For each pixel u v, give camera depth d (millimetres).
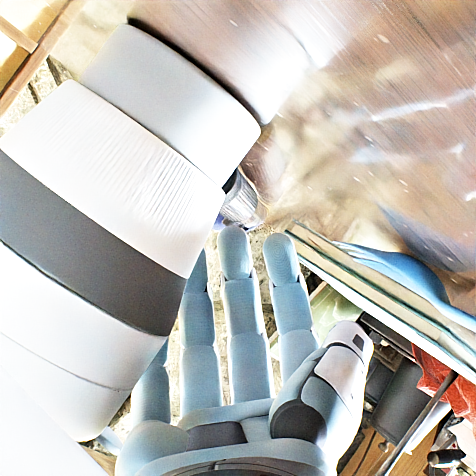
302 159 274
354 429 253
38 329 222
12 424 88
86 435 248
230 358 328
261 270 1634
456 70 113
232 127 248
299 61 163
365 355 291
